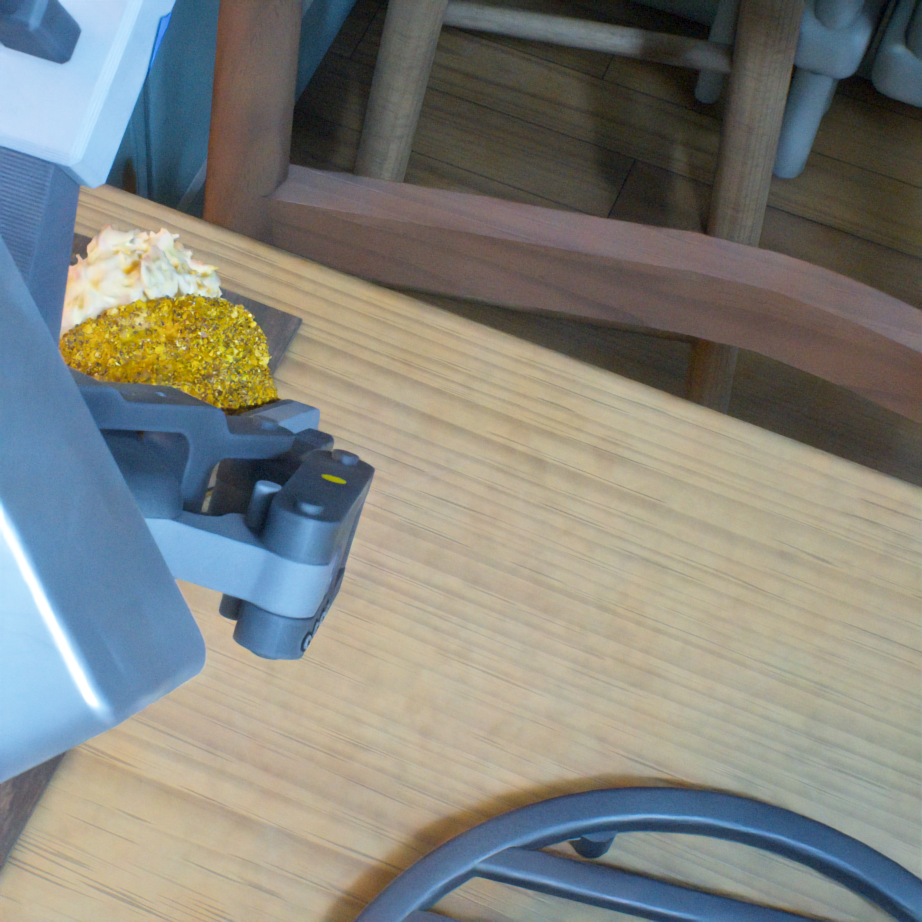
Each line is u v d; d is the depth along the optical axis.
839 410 1.502
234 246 0.633
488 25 1.414
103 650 0.253
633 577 0.578
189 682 0.559
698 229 1.583
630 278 0.759
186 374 0.456
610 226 0.759
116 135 0.364
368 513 0.586
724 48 1.399
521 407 0.605
